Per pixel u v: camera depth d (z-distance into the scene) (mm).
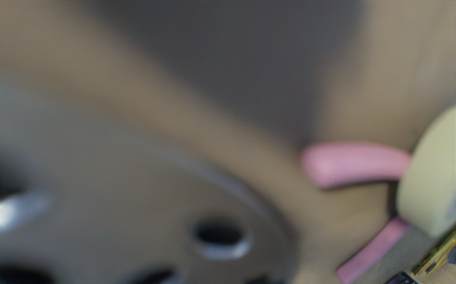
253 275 56
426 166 61
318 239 85
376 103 56
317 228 80
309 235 79
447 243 259
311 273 103
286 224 67
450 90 72
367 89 52
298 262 88
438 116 78
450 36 56
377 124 62
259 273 57
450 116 59
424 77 61
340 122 53
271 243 52
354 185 75
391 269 208
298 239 77
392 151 62
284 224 67
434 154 59
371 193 86
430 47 55
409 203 72
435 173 59
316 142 53
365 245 122
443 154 57
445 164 57
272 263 58
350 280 113
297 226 71
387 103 59
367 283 187
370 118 59
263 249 52
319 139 53
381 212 105
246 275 54
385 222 117
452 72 66
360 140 62
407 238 167
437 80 65
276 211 61
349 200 80
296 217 68
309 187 62
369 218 101
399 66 53
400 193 73
